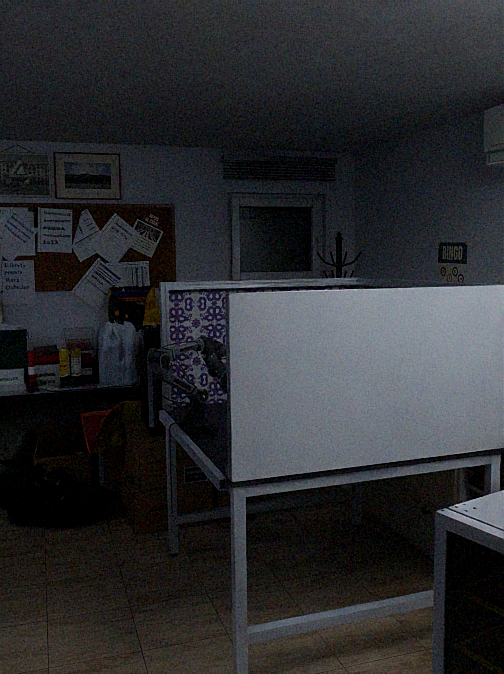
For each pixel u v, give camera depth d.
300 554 3.498
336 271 4.990
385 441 2.460
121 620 2.877
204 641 2.712
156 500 3.792
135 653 2.634
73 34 2.369
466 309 2.518
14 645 2.696
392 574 3.263
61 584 3.204
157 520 3.806
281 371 2.300
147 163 4.729
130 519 3.898
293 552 3.523
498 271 3.638
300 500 3.690
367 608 2.532
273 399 2.300
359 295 2.368
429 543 3.340
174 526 3.470
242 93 3.264
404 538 3.674
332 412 2.378
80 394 4.193
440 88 3.209
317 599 3.034
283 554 3.501
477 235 3.799
